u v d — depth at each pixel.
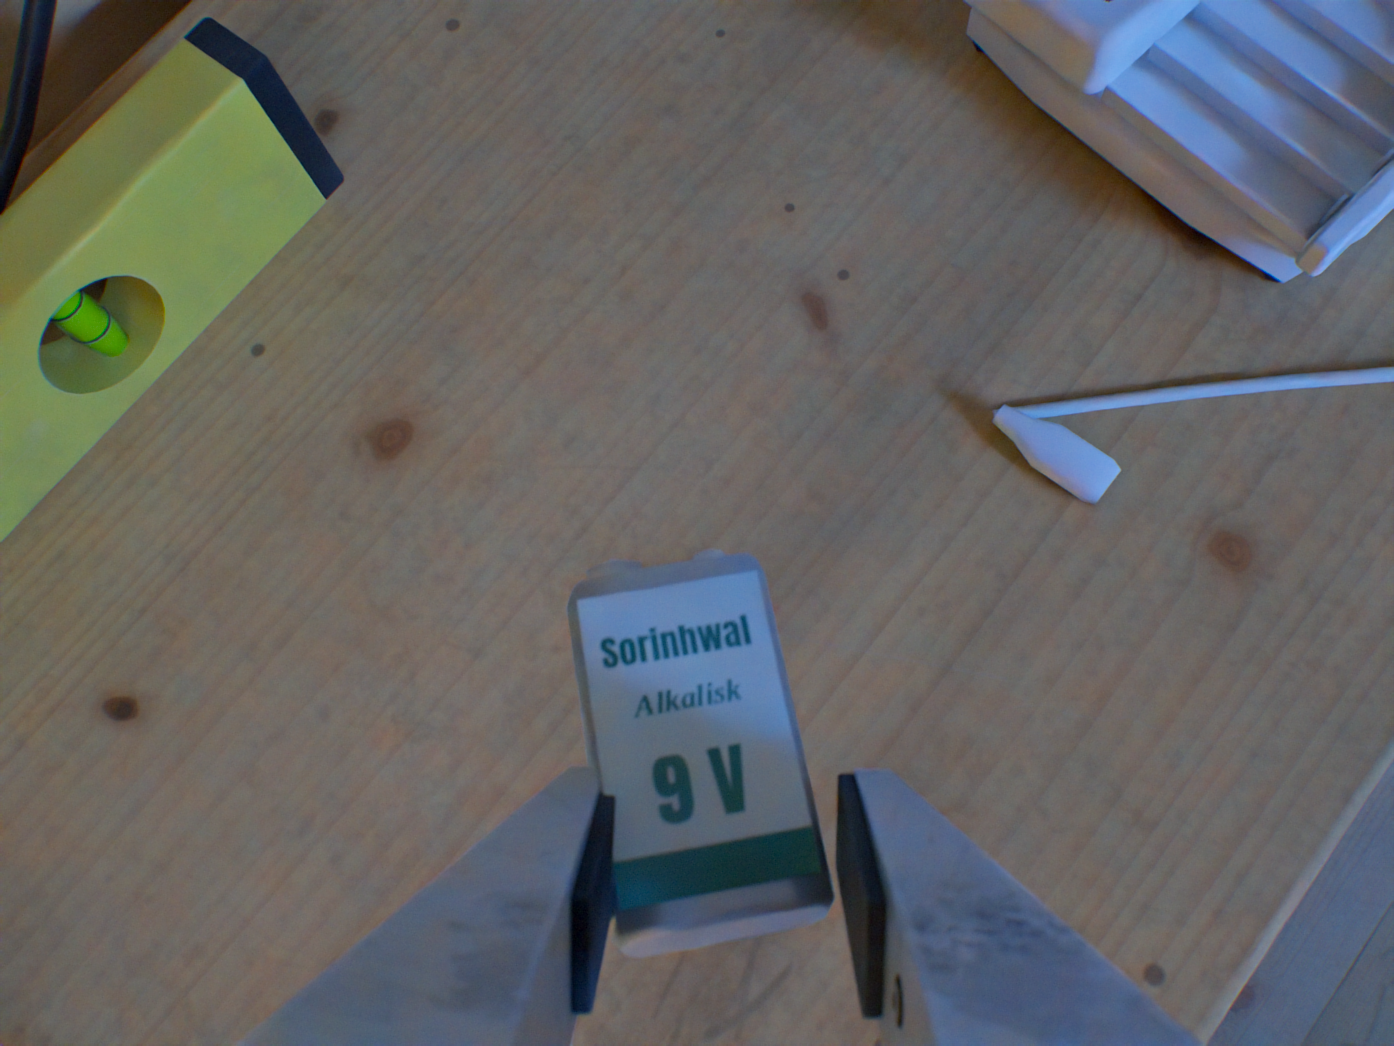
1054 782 0.269
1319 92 0.294
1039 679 0.276
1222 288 0.302
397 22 0.346
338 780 0.281
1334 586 0.278
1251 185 0.293
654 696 0.143
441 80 0.339
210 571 0.299
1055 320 0.303
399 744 0.282
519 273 0.318
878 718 0.276
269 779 0.282
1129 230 0.309
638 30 0.339
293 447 0.308
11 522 0.303
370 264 0.322
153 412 0.313
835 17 0.336
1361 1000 0.990
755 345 0.307
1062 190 0.314
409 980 0.093
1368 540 0.280
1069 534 0.286
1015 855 0.265
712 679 0.144
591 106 0.333
